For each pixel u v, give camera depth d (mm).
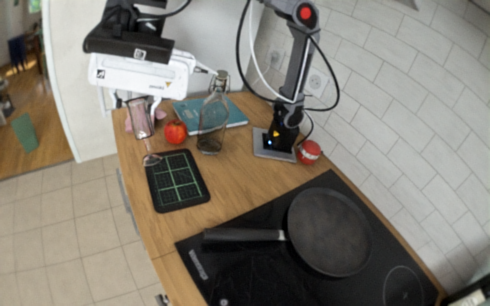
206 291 298
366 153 557
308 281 346
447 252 344
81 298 690
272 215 455
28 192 976
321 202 510
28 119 1064
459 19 227
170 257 332
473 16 189
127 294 829
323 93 637
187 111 646
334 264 379
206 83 797
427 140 392
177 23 562
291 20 357
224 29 670
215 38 678
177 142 540
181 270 319
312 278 353
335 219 476
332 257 392
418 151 419
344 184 591
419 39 340
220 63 767
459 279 288
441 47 298
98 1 767
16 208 836
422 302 302
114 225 1114
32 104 1642
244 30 716
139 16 249
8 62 2220
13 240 673
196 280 309
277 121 585
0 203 767
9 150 1109
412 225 450
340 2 481
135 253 1032
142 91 340
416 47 355
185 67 335
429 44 322
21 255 647
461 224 314
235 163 558
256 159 590
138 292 862
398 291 334
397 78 425
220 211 437
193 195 447
